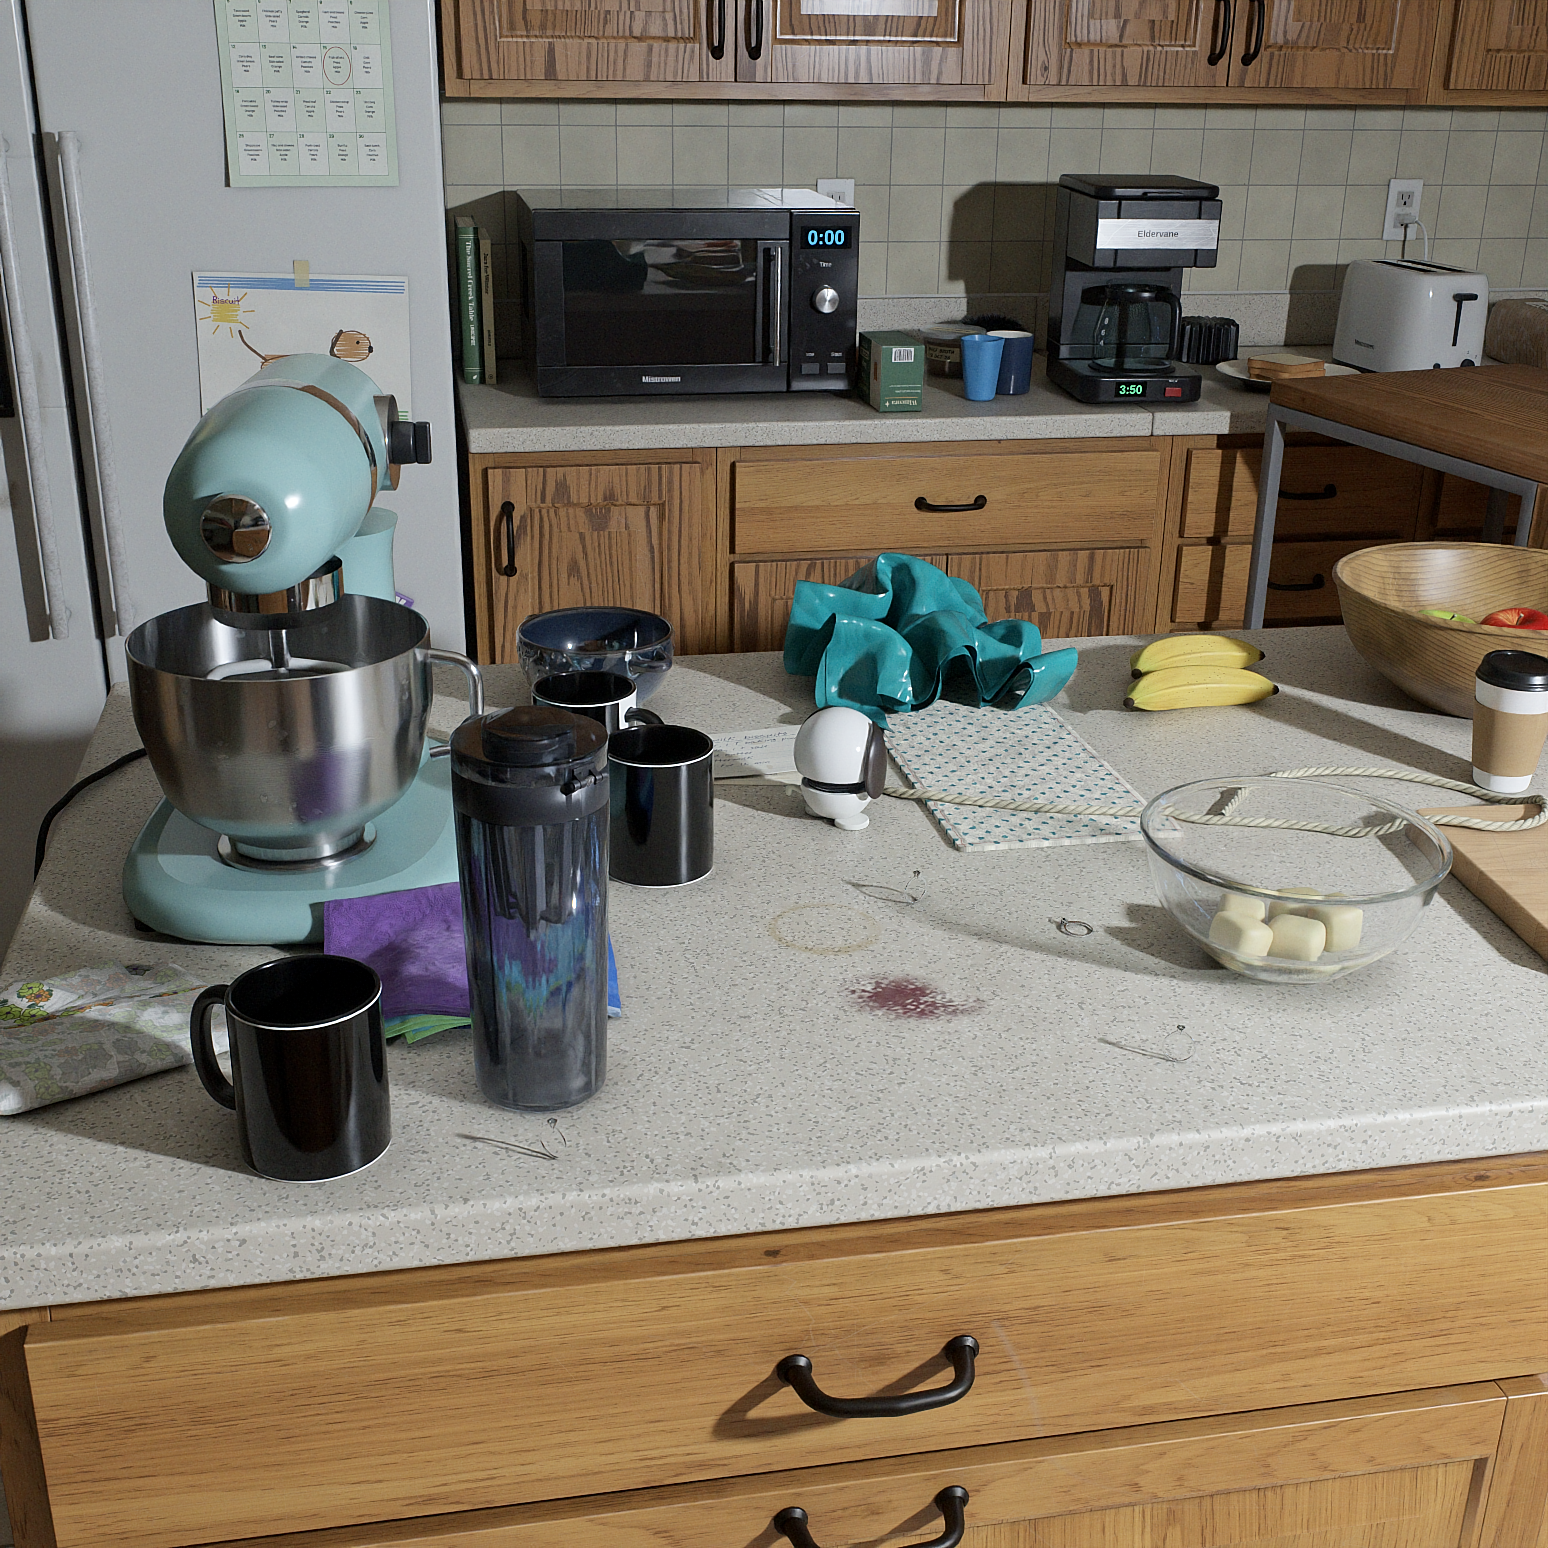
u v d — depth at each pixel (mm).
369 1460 1051
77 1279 962
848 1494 1128
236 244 2493
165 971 1206
